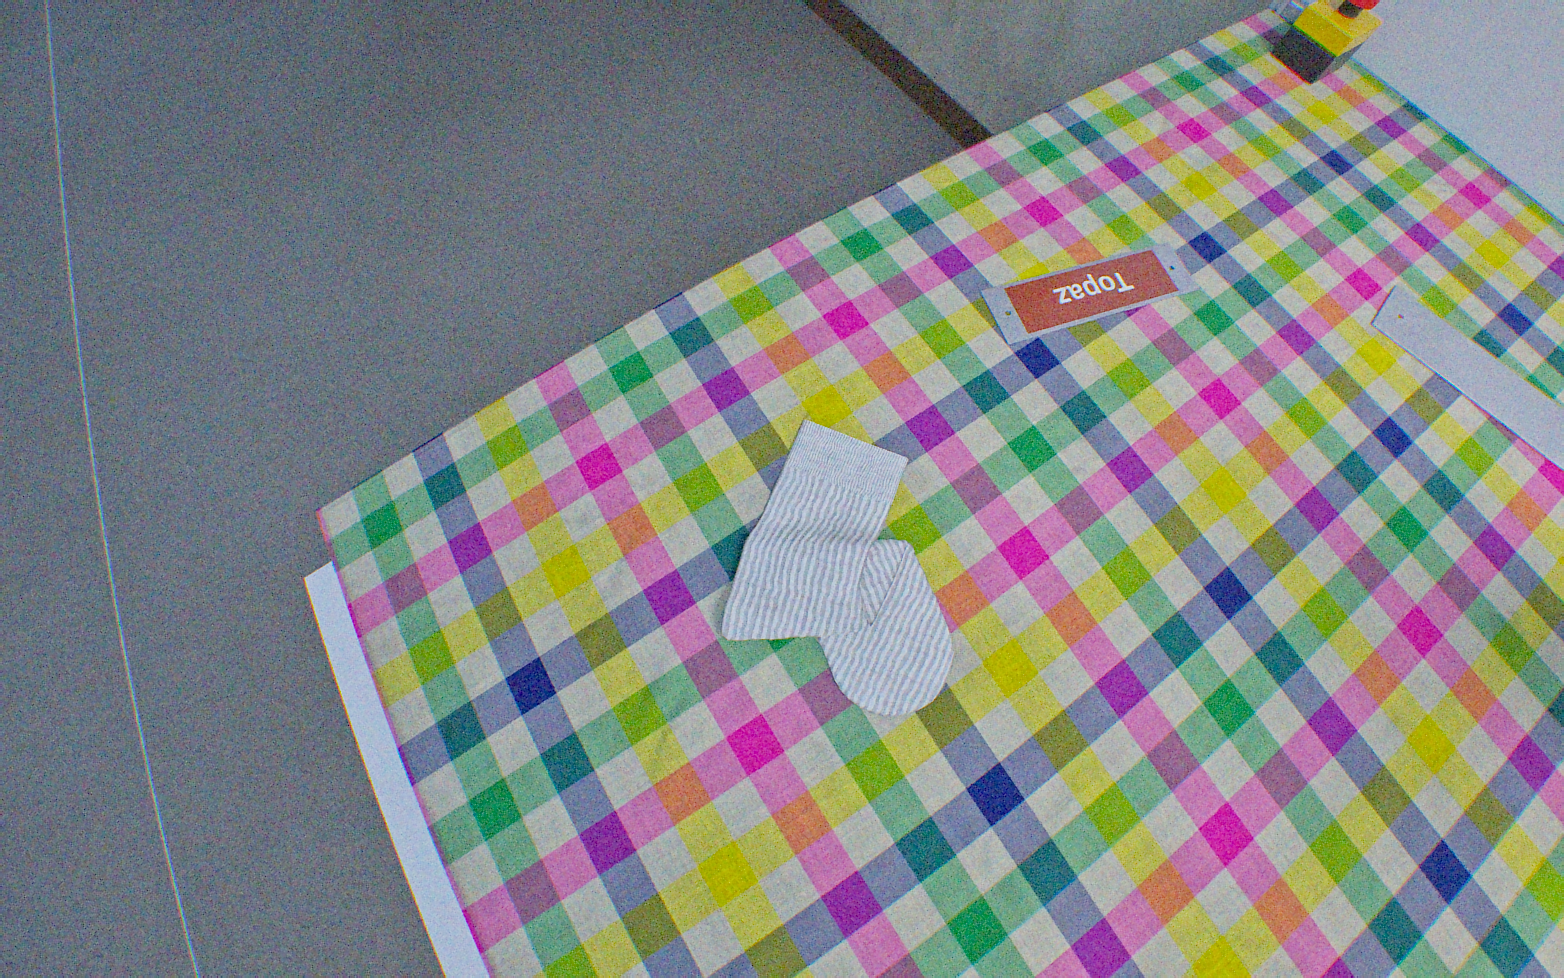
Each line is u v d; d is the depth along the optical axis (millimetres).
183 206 1473
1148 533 367
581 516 373
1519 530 366
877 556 347
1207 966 285
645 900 300
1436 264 444
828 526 361
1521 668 334
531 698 335
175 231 1442
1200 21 820
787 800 317
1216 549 363
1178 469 382
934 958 290
